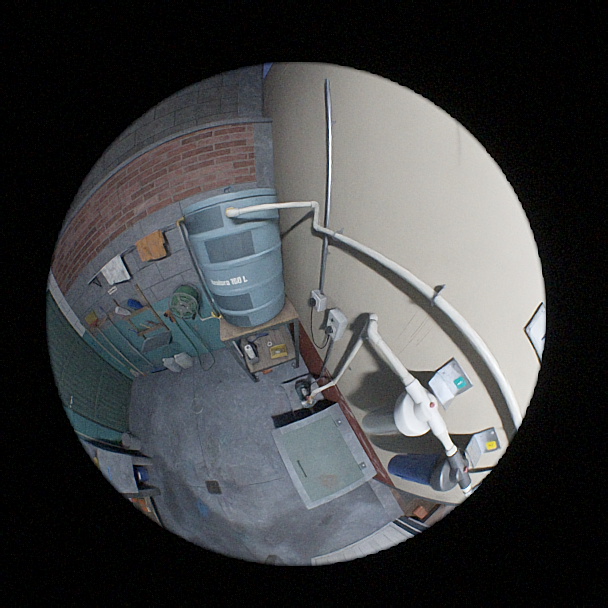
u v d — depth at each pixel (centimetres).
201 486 52.9
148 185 38.4
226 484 62.9
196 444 89.2
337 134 21.3
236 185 74.3
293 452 69.8
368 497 48.8
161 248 68.4
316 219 50.5
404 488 23.2
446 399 17.1
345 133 19.1
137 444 53.0
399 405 23.5
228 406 127.7
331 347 79.2
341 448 69.6
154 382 131.1
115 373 87.6
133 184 28.6
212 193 70.9
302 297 107.6
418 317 27.4
